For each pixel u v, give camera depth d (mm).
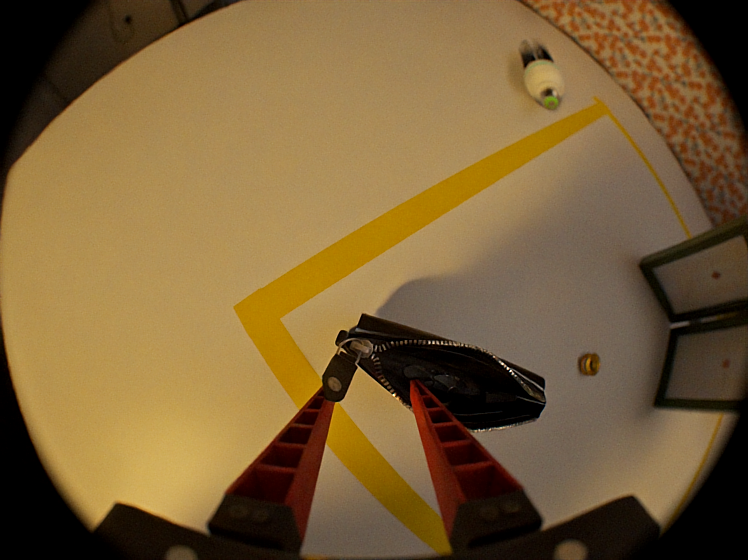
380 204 247
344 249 232
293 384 199
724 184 286
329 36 314
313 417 105
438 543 168
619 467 197
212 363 195
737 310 143
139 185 226
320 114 269
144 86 265
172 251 214
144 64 280
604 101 371
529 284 243
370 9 350
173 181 232
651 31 258
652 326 251
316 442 85
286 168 247
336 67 293
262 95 270
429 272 235
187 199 228
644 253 279
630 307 253
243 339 204
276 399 194
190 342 196
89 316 184
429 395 121
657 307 260
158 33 1067
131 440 160
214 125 254
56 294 180
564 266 254
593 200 286
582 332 237
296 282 220
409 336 160
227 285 213
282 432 85
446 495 60
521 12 442
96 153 230
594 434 208
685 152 360
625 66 376
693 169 359
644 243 284
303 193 242
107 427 158
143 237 213
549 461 198
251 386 195
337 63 296
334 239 234
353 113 273
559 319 238
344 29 323
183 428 175
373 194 249
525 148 290
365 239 236
